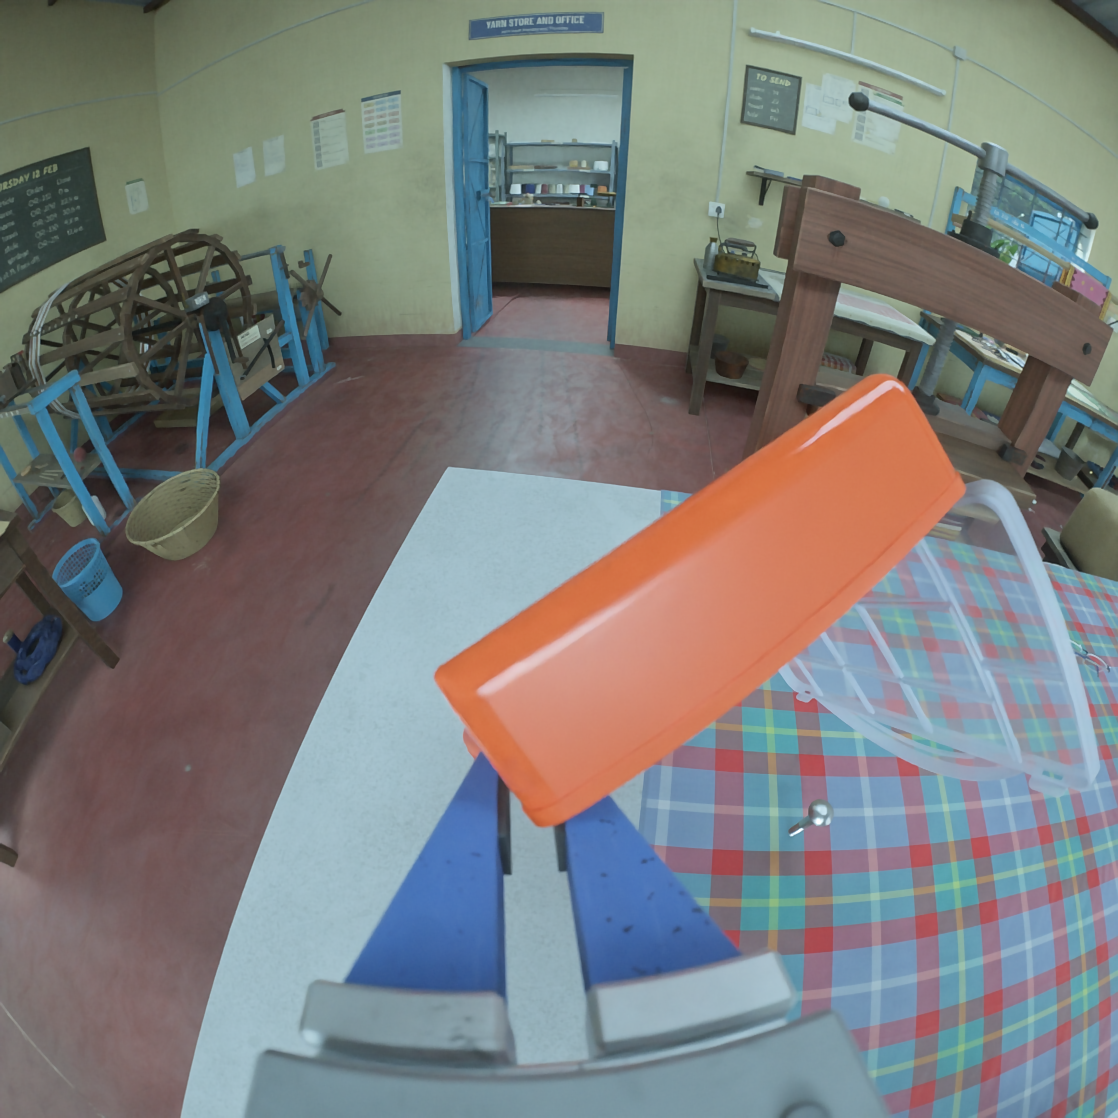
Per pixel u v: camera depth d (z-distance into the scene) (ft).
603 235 13.090
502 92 15.849
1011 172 1.501
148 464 7.347
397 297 9.884
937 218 6.309
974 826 1.162
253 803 3.432
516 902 1.114
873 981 0.871
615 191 19.140
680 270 8.651
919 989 0.815
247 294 6.803
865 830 1.221
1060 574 2.098
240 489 6.652
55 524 6.045
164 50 4.330
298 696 4.265
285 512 6.245
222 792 3.444
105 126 4.483
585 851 0.280
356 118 6.734
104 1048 1.321
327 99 6.332
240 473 6.974
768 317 8.958
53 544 5.644
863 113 5.323
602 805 0.322
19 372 4.185
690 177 7.213
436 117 6.788
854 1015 0.807
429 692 1.578
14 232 3.711
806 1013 0.841
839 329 6.740
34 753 3.116
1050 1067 0.416
